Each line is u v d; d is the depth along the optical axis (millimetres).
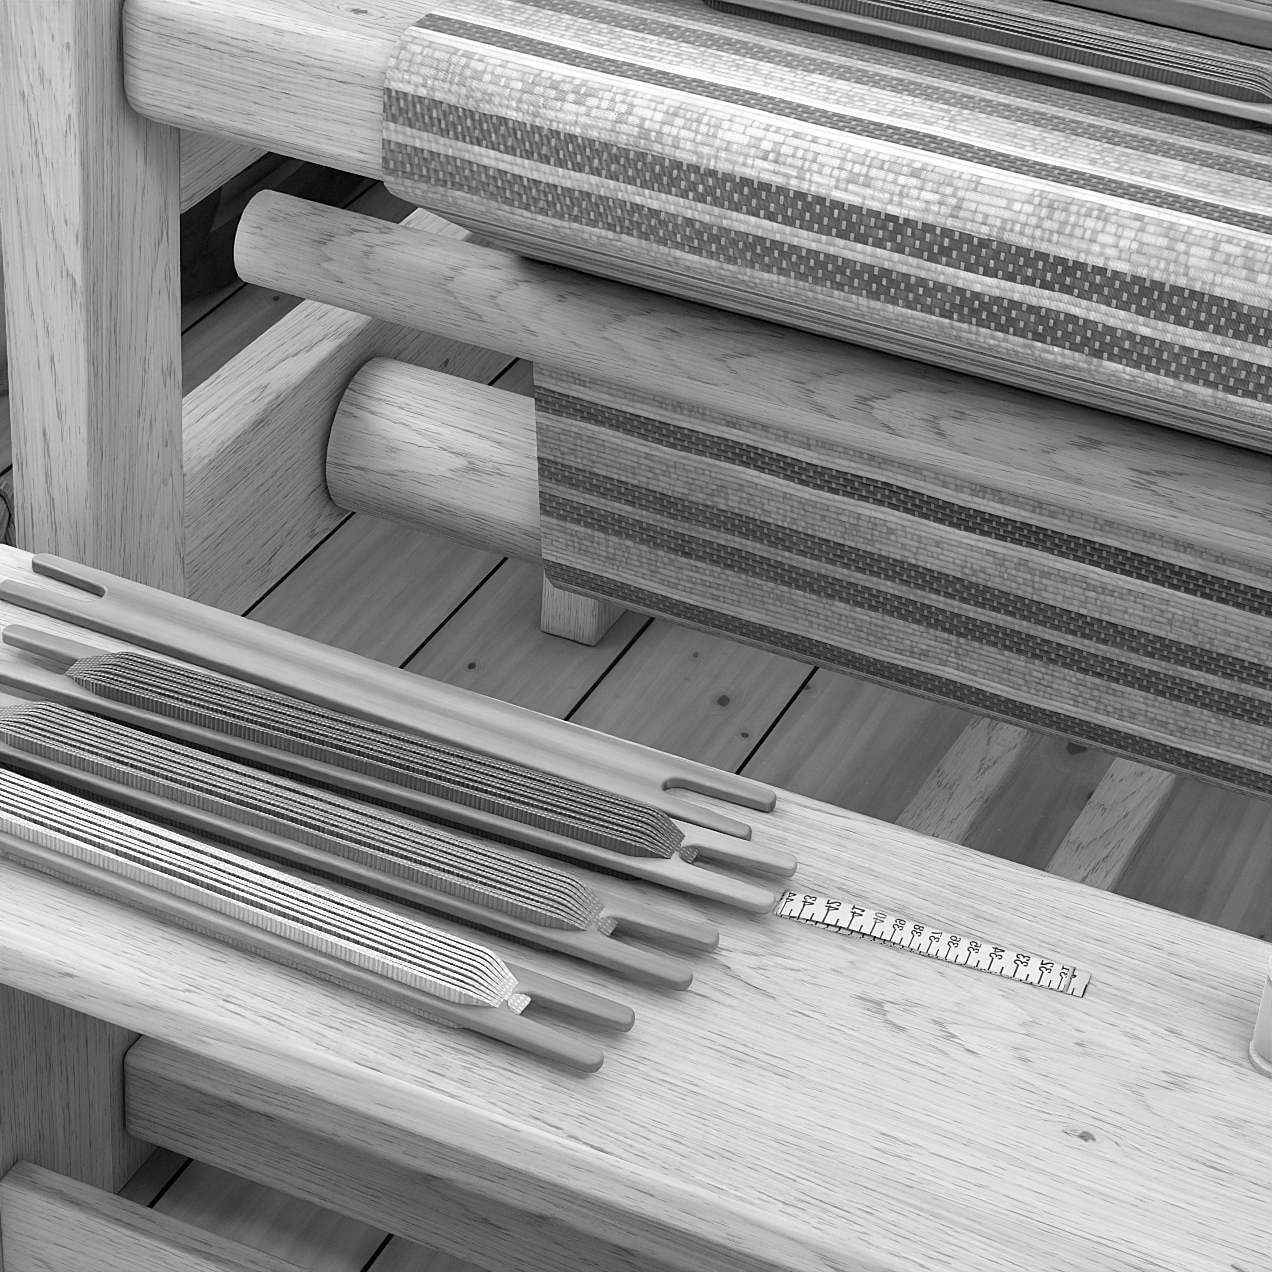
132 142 1823
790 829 1614
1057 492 1815
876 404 1840
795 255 1645
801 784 2676
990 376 1818
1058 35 1696
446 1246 2106
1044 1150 1425
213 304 3324
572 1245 2055
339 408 2170
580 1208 2054
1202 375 1581
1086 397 1767
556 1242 2060
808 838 1609
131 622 1718
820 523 1997
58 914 1519
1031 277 1594
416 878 1530
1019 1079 1465
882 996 1508
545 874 1532
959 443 1825
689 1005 1493
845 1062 1466
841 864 1593
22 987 1515
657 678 2795
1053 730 2037
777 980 1513
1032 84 1699
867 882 1582
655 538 2069
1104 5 1785
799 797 1639
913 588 1999
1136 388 1612
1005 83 1698
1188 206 1584
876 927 1545
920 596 2001
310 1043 1456
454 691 1684
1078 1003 1513
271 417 2091
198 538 2042
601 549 2098
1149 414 1758
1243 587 1883
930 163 1609
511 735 1653
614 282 1916
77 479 1889
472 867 1533
